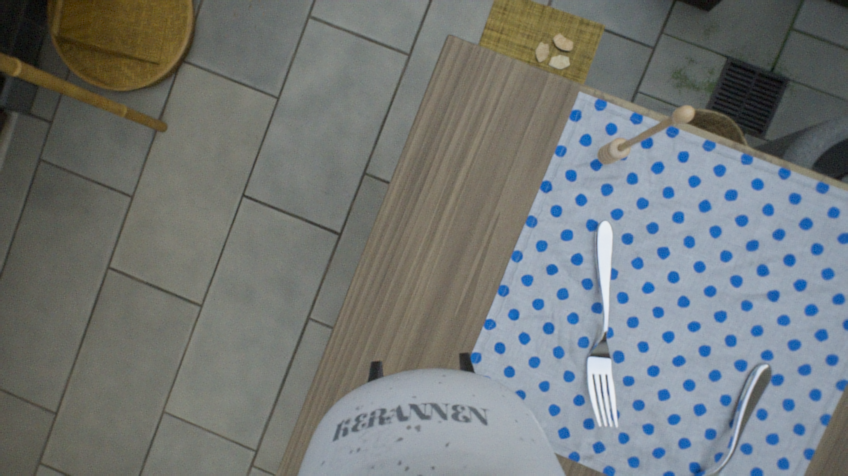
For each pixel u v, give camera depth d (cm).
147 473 113.3
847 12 98.5
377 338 34.9
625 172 33.0
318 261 108.3
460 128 33.8
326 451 8.2
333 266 108.1
